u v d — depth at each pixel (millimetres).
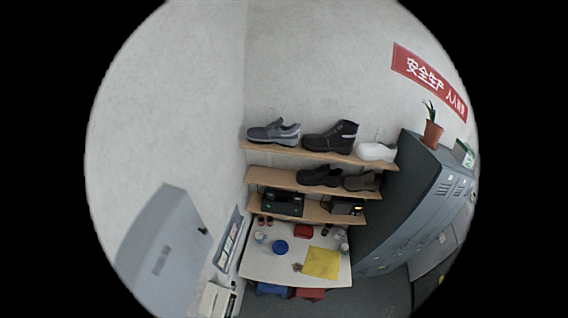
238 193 922
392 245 741
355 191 843
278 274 925
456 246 484
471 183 334
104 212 105
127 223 169
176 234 250
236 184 868
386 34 420
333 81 650
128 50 88
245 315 996
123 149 166
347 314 979
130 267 107
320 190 851
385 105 658
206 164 512
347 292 1243
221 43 406
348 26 459
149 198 249
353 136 665
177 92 294
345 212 964
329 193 838
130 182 190
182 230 273
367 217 997
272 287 1031
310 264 1001
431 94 516
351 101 691
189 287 259
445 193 432
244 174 1004
